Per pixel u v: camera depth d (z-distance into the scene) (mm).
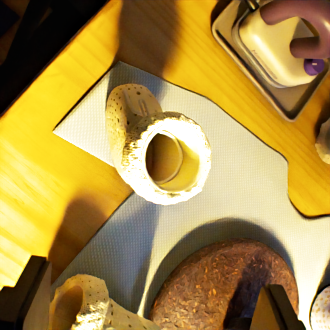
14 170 399
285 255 532
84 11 1085
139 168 342
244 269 477
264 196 513
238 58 486
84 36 419
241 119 497
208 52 476
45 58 1177
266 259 494
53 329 388
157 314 443
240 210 500
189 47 466
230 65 488
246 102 499
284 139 524
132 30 439
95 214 433
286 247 531
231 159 492
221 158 487
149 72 449
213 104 480
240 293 473
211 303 459
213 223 487
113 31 431
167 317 445
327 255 561
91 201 431
